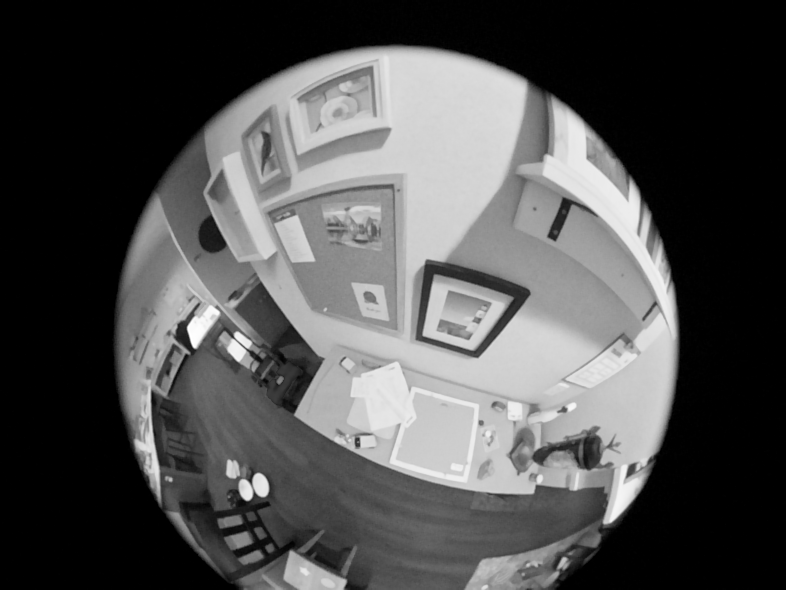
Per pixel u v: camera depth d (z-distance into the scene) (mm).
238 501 613
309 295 562
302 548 422
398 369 719
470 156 127
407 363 756
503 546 516
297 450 1159
